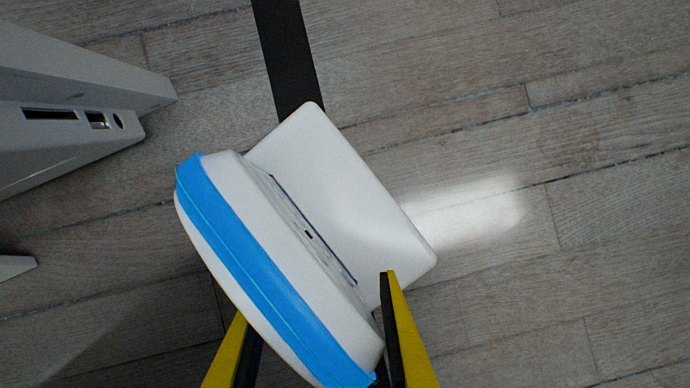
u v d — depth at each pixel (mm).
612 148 190
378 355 83
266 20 187
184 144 185
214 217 75
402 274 168
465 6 190
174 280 183
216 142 185
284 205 110
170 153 184
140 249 183
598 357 187
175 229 183
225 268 78
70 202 182
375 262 168
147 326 182
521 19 191
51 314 181
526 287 187
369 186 169
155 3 186
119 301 182
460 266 187
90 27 185
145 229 183
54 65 92
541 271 188
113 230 183
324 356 75
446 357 185
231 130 185
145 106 166
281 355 78
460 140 188
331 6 188
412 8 189
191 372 182
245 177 80
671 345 188
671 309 189
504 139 189
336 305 78
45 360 180
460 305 186
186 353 182
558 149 189
